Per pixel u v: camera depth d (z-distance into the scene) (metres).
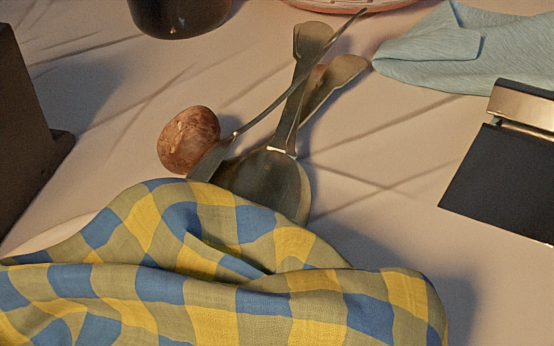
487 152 0.429
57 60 0.584
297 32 0.505
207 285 0.247
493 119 0.464
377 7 0.542
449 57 0.512
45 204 0.450
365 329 0.237
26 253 0.309
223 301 0.241
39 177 0.456
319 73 0.524
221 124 0.494
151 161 0.471
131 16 0.595
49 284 0.263
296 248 0.282
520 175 0.413
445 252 0.385
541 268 0.368
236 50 0.565
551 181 0.405
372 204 0.418
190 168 0.445
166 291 0.247
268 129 0.484
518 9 0.570
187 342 0.255
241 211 0.307
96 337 0.271
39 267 0.267
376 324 0.240
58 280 0.262
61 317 0.290
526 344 0.334
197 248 0.284
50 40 0.615
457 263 0.378
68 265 0.264
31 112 0.438
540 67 0.500
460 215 0.403
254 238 0.299
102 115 0.518
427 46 0.513
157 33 0.581
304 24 0.504
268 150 0.419
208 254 0.283
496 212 0.399
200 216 0.299
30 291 0.267
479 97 0.485
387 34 0.560
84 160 0.480
